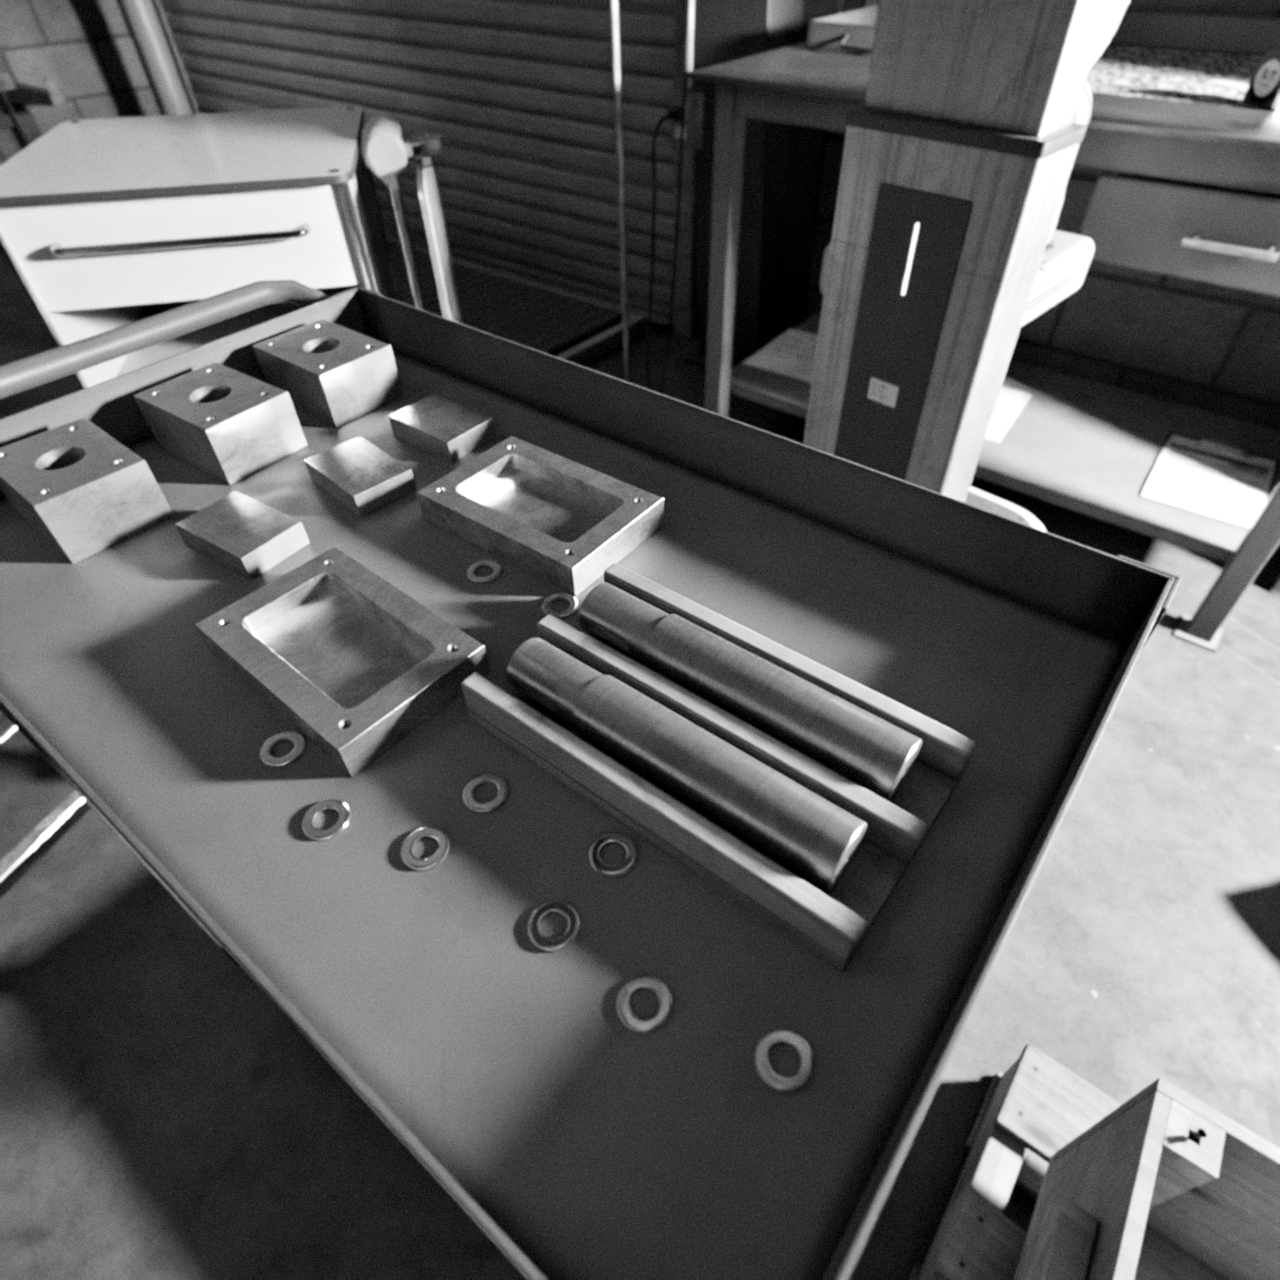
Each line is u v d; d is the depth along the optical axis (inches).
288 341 27.74
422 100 113.05
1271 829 50.97
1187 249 49.27
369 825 15.76
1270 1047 41.62
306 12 117.42
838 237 41.19
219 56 136.02
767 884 13.41
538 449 24.17
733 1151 11.65
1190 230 48.65
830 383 46.33
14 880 41.44
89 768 16.85
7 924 47.43
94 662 19.15
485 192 114.80
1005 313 38.46
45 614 20.43
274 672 17.53
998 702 17.86
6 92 135.76
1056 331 83.01
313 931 14.18
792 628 19.69
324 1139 39.10
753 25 71.30
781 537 22.37
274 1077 41.16
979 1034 42.22
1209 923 46.49
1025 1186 36.85
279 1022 43.13
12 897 48.69
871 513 21.56
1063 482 66.68
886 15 34.79
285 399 25.05
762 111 61.01
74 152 42.38
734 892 14.33
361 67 116.76
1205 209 47.66
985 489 79.27
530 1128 11.90
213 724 17.69
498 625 19.90
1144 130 46.51
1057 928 46.38
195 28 135.51
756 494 23.79
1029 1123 34.90
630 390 24.58
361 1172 38.09
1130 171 49.20
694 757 14.74
